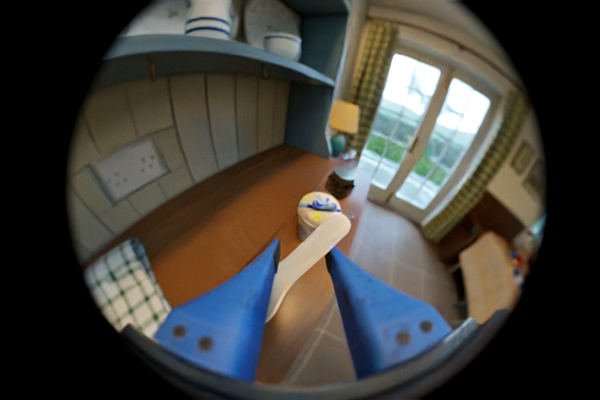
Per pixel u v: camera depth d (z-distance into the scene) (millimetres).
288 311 155
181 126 224
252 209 304
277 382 64
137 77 76
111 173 106
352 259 1105
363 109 1135
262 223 280
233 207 297
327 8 215
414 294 808
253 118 418
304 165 508
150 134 171
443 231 1210
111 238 108
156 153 201
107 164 94
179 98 186
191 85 194
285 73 272
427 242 1321
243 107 359
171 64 88
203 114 261
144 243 154
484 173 661
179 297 120
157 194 222
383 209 1732
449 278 881
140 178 175
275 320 141
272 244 78
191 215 248
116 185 121
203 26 72
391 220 1578
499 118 432
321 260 235
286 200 348
